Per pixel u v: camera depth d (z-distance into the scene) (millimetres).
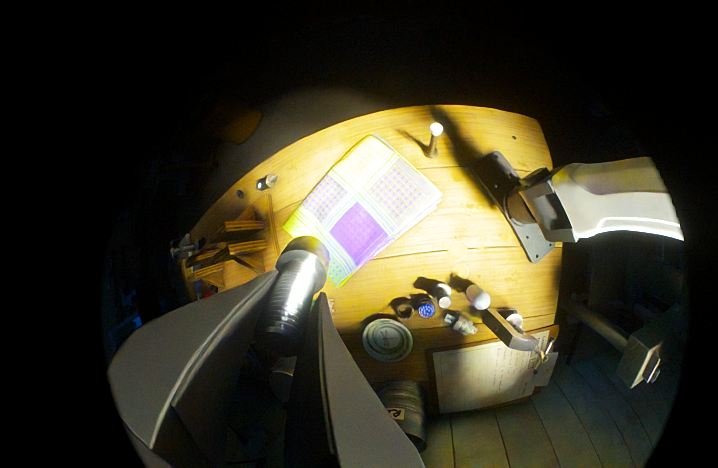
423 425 297
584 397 304
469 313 308
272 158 230
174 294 408
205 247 266
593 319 194
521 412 376
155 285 533
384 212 251
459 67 437
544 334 295
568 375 414
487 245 259
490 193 220
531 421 336
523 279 269
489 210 237
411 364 366
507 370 339
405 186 228
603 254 194
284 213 277
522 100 482
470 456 309
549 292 268
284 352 57
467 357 336
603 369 339
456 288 294
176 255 325
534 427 315
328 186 240
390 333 332
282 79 484
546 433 283
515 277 271
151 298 487
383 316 331
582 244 281
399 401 323
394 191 235
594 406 253
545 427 298
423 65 481
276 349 55
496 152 187
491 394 370
